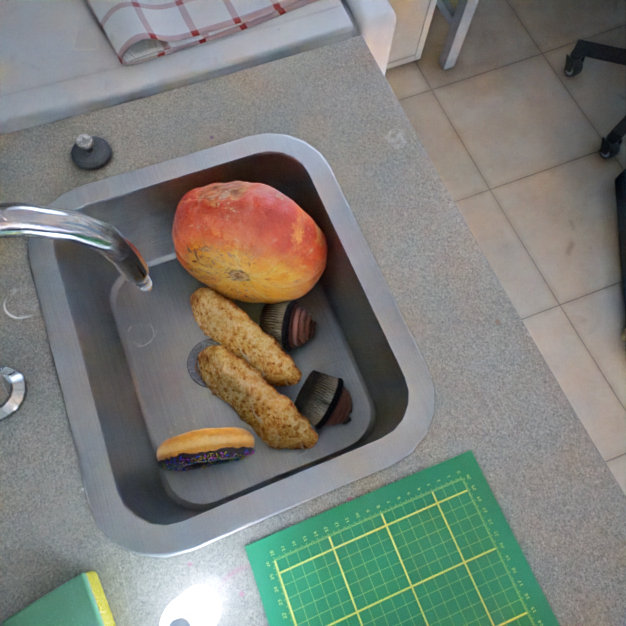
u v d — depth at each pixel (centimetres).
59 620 41.6
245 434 56.6
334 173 59.8
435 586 45.4
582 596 45.8
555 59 178.0
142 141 60.7
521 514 47.8
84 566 45.6
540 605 45.2
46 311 53.0
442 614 44.7
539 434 50.3
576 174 162.7
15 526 46.6
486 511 47.5
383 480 48.5
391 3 151.7
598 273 151.4
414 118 168.8
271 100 63.1
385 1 70.9
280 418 60.0
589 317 146.7
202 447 53.5
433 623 44.5
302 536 46.4
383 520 47.0
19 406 49.8
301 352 68.0
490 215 157.2
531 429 50.4
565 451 49.8
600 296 149.0
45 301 53.4
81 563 45.7
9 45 66.0
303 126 61.9
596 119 169.9
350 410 62.6
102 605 43.2
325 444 64.0
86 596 42.1
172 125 61.5
